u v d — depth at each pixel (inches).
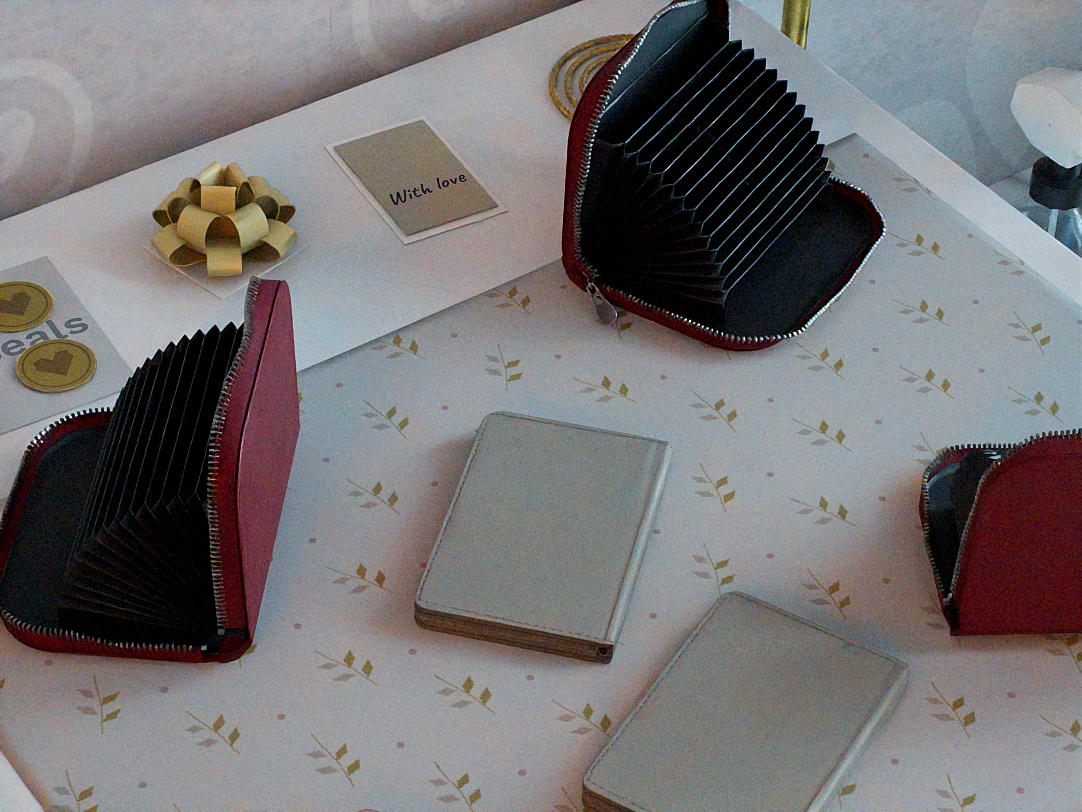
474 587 38.69
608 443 41.00
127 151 47.39
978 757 37.18
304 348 43.13
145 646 37.68
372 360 42.94
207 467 37.13
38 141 46.07
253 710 37.45
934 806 36.52
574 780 36.65
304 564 39.55
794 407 42.39
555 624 38.19
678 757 36.43
